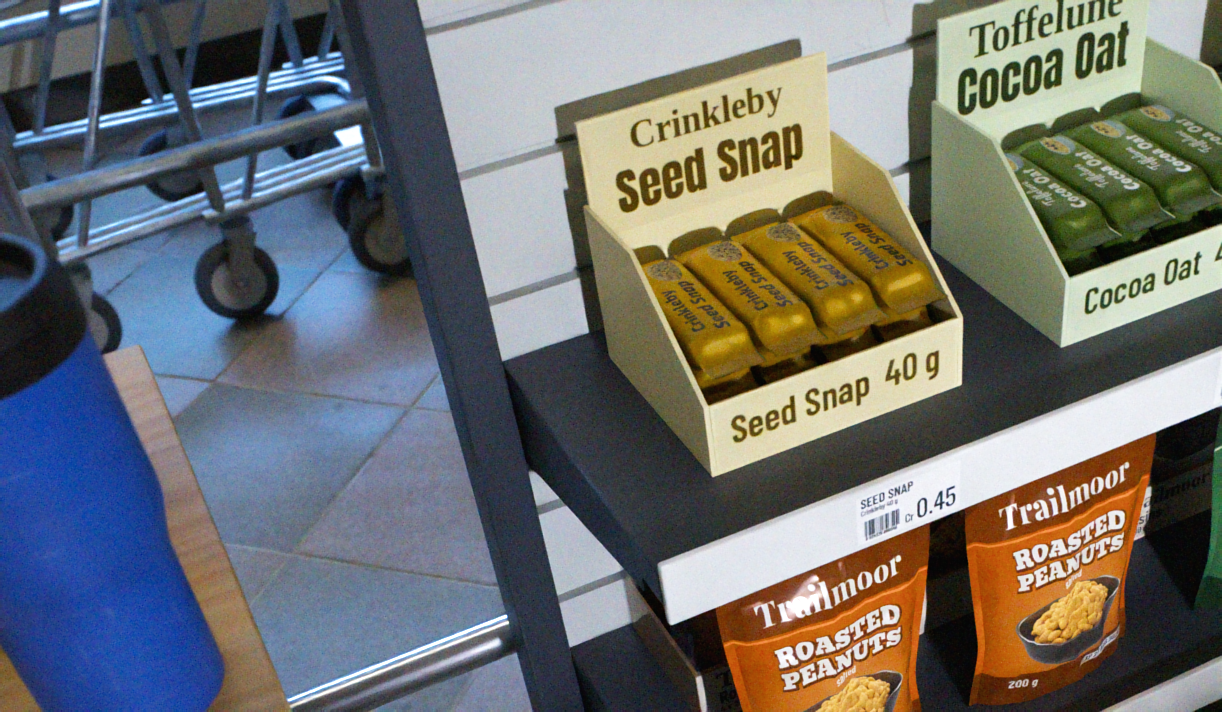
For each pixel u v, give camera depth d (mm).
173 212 2198
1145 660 972
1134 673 965
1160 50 882
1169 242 817
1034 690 949
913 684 915
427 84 726
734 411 744
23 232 759
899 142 897
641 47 784
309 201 2575
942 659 987
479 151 777
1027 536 864
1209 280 848
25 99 2843
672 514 745
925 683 973
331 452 2026
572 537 966
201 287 2230
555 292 850
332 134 2520
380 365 2176
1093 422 784
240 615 605
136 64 2895
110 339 2212
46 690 530
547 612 972
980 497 779
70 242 2142
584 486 782
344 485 1970
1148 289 830
